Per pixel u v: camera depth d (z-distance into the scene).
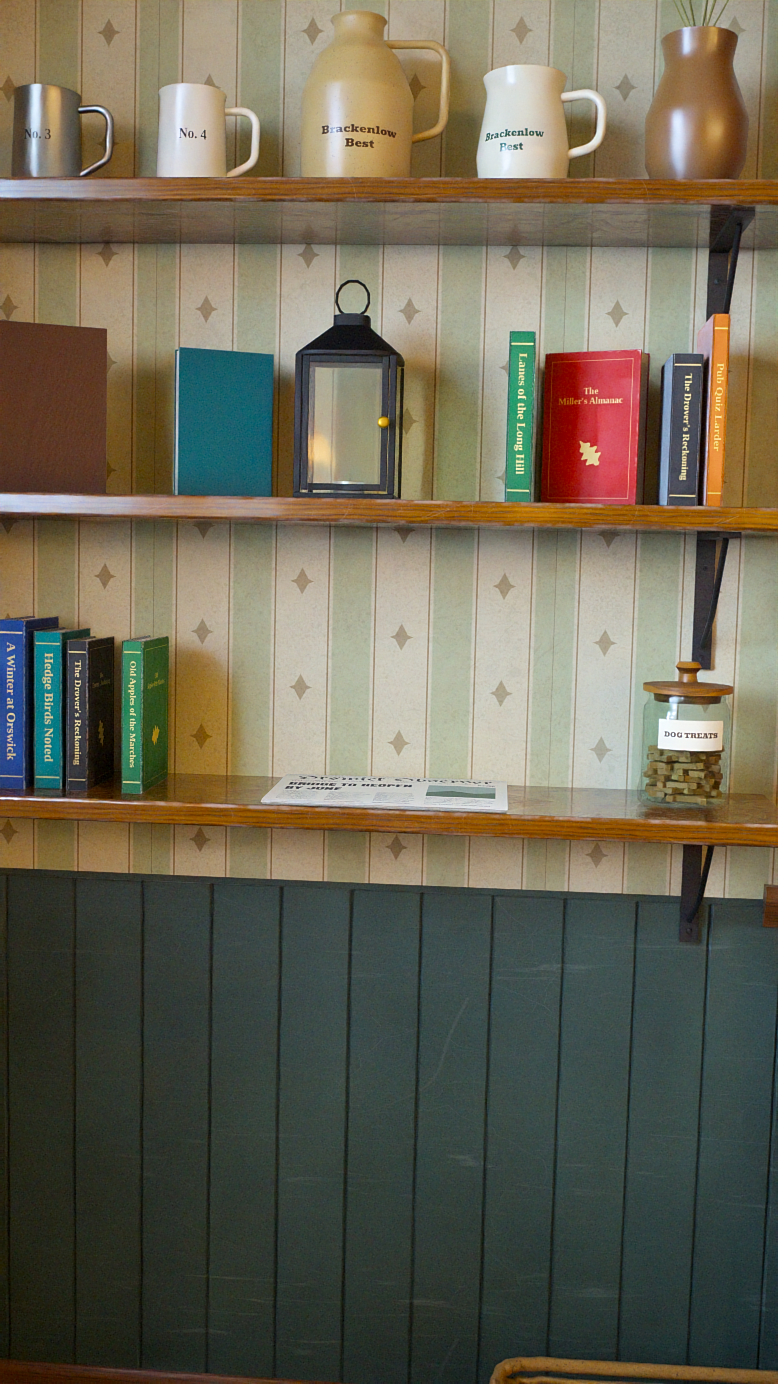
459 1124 1.866
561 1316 1.880
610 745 1.805
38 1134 1.914
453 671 1.812
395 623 1.812
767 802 1.727
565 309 1.759
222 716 1.841
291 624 1.823
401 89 1.607
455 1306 1.890
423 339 1.776
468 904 1.838
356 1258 1.895
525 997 1.844
